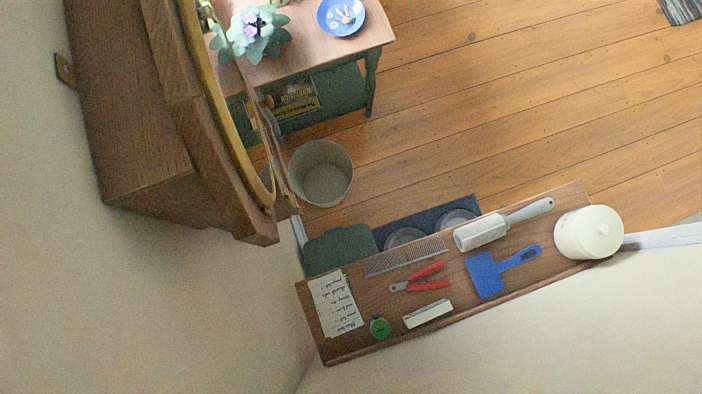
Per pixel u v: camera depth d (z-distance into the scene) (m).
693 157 2.118
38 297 0.263
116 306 0.357
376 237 2.075
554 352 0.564
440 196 2.100
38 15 0.364
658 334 0.467
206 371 0.494
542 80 2.168
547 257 1.090
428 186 2.106
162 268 0.481
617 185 2.102
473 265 1.059
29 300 0.253
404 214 2.090
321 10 1.348
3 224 0.251
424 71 2.174
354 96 1.962
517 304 0.977
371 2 1.366
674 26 2.207
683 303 0.525
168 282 0.483
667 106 2.152
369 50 1.364
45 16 0.377
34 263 0.270
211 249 0.687
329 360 1.054
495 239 1.096
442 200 2.098
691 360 0.367
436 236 1.098
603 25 2.206
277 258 1.273
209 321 0.565
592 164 2.116
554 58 2.183
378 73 2.176
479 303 1.078
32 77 0.332
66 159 0.353
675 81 2.169
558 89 2.163
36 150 0.312
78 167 0.370
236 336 0.652
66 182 0.343
